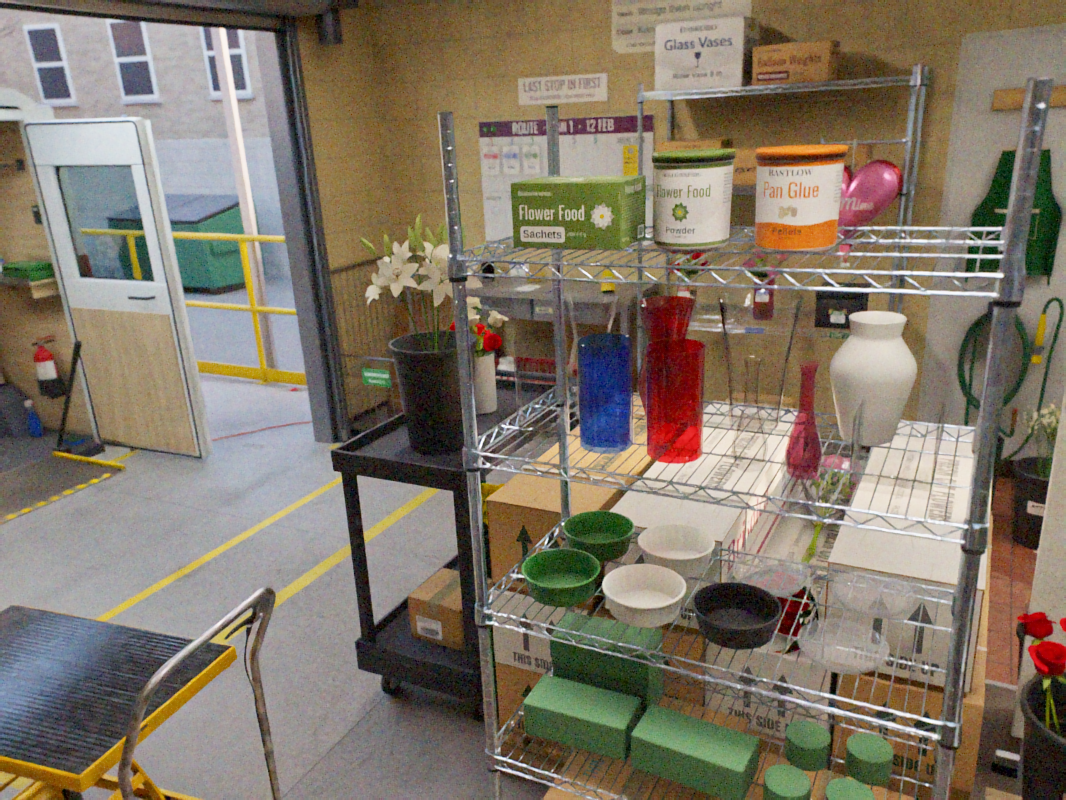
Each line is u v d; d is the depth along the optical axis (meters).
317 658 3.173
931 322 4.277
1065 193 3.879
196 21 3.991
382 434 2.821
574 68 4.665
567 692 1.917
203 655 2.111
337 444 5.219
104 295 4.922
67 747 1.829
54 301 5.300
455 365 2.554
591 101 4.679
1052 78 1.069
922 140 4.054
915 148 4.041
